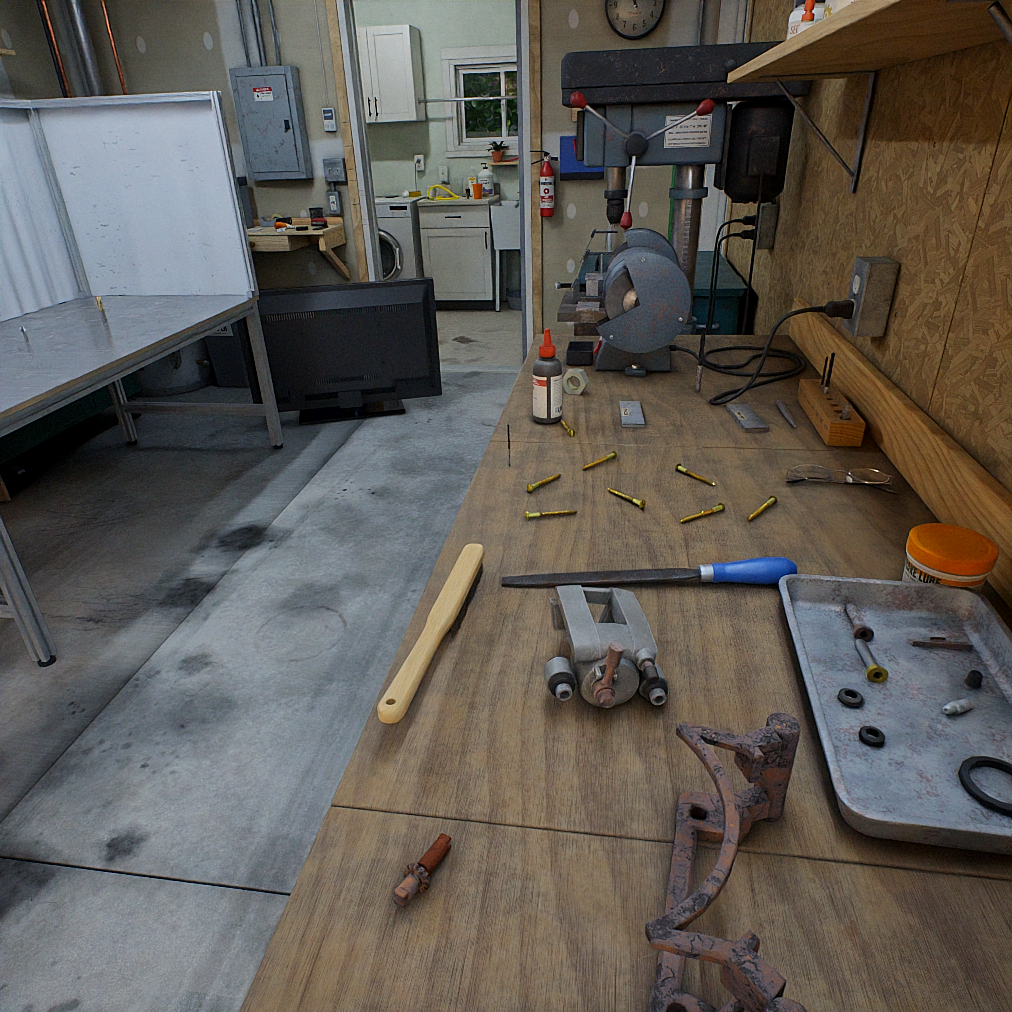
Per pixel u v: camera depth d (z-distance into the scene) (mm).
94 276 3311
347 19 3788
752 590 783
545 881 486
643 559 847
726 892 474
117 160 3046
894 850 498
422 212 5854
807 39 826
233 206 3033
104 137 3010
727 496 986
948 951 436
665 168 3867
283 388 3738
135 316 2904
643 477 1049
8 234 2915
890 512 930
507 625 741
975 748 571
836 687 638
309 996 425
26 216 3004
